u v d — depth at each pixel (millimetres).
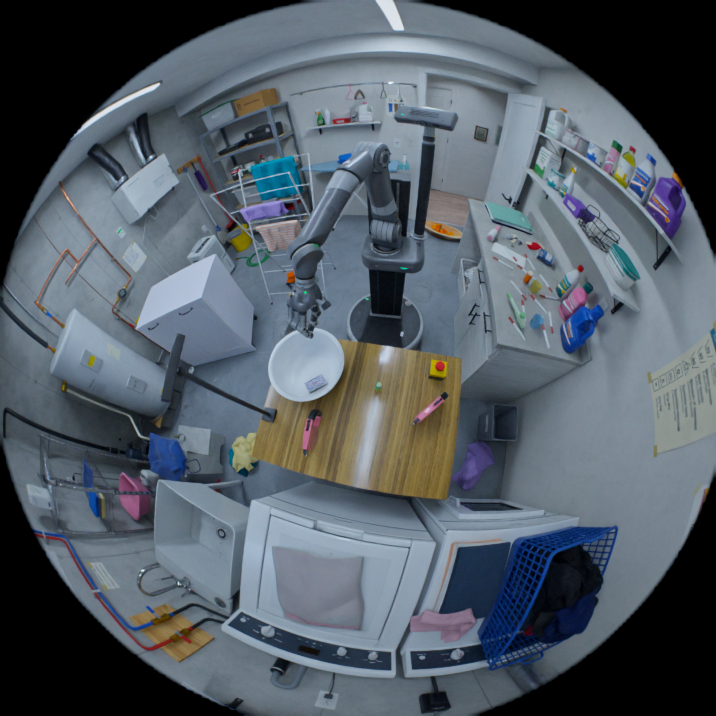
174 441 1147
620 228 397
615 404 533
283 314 2108
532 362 941
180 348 429
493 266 1041
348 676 239
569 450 787
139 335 1623
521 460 1229
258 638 317
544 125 577
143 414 1447
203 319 1379
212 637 250
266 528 635
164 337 1401
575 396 835
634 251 353
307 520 649
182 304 1191
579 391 808
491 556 471
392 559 574
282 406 955
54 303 477
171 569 536
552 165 661
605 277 456
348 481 819
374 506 1061
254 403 1778
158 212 1366
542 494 885
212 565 716
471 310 1276
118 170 508
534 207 1173
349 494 1266
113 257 1013
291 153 1856
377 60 644
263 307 2169
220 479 1530
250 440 1609
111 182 555
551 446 952
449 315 1975
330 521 701
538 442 1093
